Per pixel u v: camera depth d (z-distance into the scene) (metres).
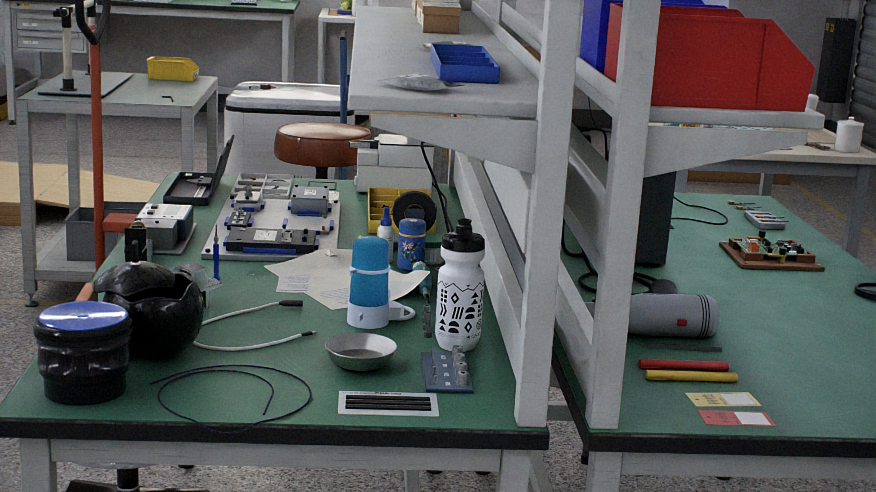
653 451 1.658
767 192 4.939
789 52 1.586
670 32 1.569
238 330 1.959
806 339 2.060
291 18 8.137
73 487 3.012
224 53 8.285
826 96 8.251
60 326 1.615
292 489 3.097
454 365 1.836
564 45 1.508
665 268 2.433
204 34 8.242
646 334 2.015
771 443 1.664
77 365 1.619
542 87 1.525
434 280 2.275
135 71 8.285
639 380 1.838
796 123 1.594
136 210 4.593
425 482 3.173
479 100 1.564
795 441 1.666
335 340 1.860
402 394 1.736
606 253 1.587
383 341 1.869
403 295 2.153
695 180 6.994
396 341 1.947
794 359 1.962
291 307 2.082
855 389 1.849
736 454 1.667
